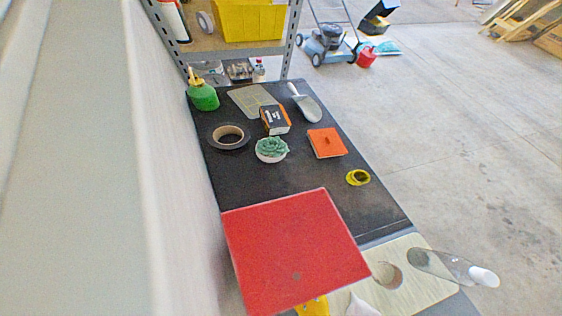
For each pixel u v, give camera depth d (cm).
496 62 266.7
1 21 16.0
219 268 26.3
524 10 324.6
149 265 9.8
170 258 15.1
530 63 276.2
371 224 42.3
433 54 259.4
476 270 28.0
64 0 22.0
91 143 13.0
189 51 58.2
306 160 49.2
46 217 10.5
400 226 42.8
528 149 182.2
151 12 45.2
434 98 208.3
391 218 43.5
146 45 33.9
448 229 132.1
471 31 313.5
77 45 18.1
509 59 275.7
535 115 211.8
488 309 109.6
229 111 55.1
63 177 11.7
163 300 9.6
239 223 24.3
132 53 19.2
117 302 9.0
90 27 19.8
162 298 9.5
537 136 193.5
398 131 176.2
